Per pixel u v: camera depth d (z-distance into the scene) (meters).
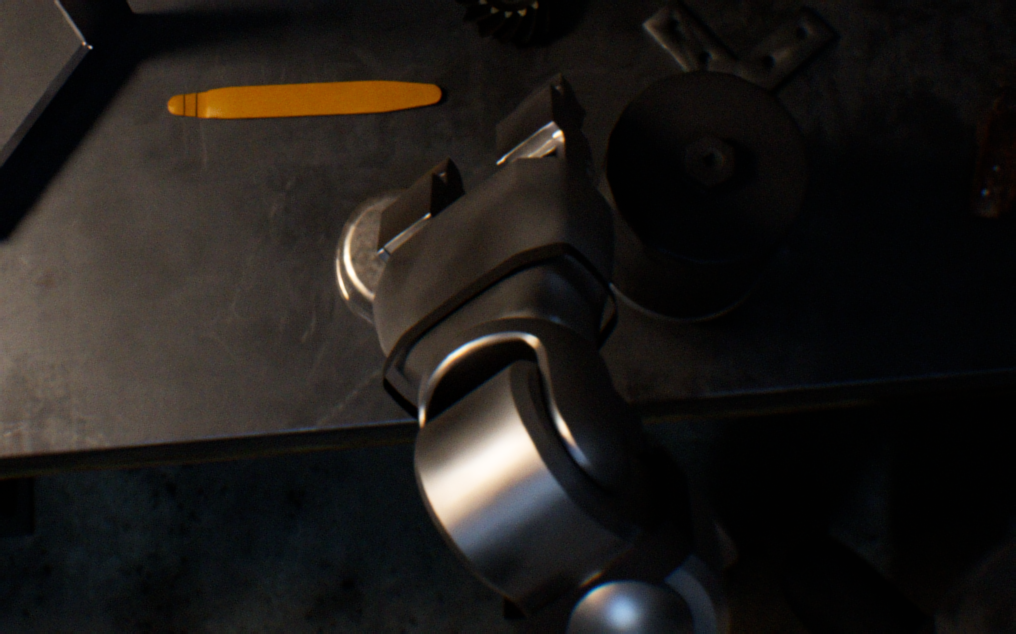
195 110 0.843
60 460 0.820
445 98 0.833
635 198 0.678
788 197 0.671
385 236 0.671
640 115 0.688
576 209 0.591
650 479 0.539
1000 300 0.776
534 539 0.505
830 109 0.811
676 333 0.788
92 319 0.820
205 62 0.852
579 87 0.828
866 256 0.789
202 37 0.856
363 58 0.844
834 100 0.812
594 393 0.528
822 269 0.789
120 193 0.837
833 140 0.806
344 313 0.807
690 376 0.781
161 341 0.813
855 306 0.783
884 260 0.787
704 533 0.530
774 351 0.781
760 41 0.824
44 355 0.817
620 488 0.514
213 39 0.856
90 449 0.802
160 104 0.848
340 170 0.828
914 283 0.783
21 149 0.828
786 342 0.781
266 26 0.854
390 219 0.681
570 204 0.590
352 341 0.803
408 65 0.840
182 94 0.849
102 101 0.852
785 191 0.672
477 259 0.589
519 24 0.821
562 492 0.499
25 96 0.857
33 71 0.861
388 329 0.606
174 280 0.821
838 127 0.808
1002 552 1.060
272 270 0.817
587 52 0.832
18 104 0.857
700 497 0.603
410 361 0.585
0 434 0.808
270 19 0.855
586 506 0.501
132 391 0.807
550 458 0.501
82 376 0.812
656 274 0.704
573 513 0.501
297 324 0.808
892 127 0.805
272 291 0.814
